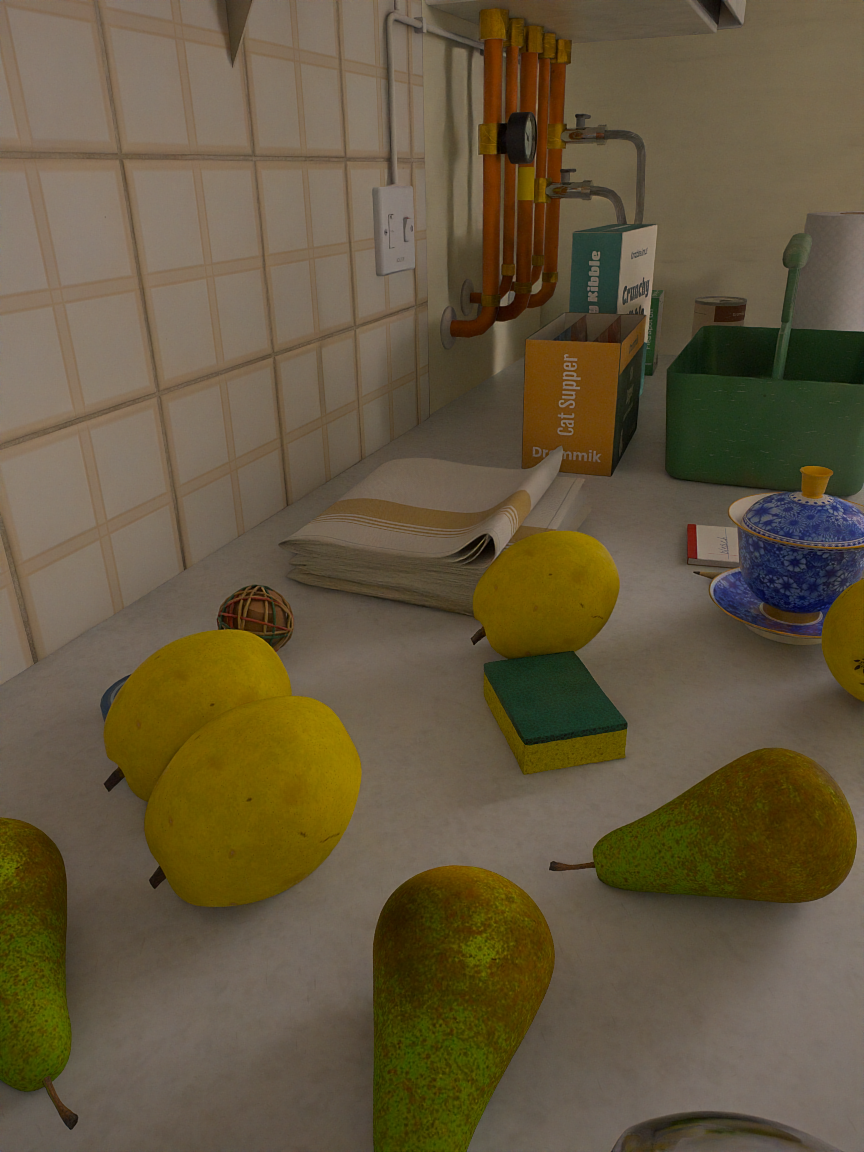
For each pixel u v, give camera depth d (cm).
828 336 102.0
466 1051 27.1
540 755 44.8
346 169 83.0
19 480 52.9
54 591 56.9
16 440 52.4
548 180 121.0
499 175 103.6
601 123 136.4
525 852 40.0
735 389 80.5
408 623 60.6
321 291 82.0
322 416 85.8
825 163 127.3
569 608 51.1
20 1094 29.8
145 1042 31.5
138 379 61.1
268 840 33.7
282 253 75.1
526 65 109.4
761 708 50.3
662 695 51.7
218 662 41.0
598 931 35.8
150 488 64.0
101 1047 31.4
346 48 79.4
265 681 41.9
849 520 53.5
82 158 53.7
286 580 67.4
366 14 81.8
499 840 40.8
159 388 63.3
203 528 70.7
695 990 33.1
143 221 59.2
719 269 138.5
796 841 33.4
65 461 56.1
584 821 41.8
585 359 84.6
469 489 74.2
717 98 129.1
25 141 49.6
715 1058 30.6
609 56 132.2
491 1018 27.7
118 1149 28.1
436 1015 27.5
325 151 78.9
